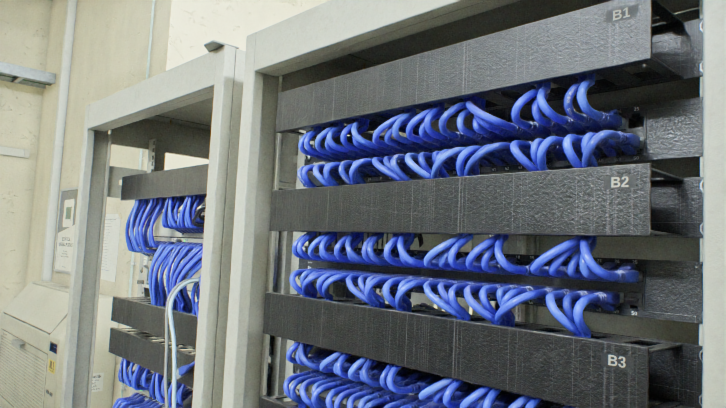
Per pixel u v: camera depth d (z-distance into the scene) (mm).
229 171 782
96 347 2398
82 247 1149
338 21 613
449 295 495
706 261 342
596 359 397
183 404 895
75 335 1136
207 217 776
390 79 567
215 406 759
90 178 1163
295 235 765
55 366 2311
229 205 781
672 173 506
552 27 445
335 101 625
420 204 525
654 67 413
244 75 740
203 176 926
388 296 548
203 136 1349
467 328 476
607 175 403
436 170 522
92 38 3062
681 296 422
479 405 472
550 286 497
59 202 3181
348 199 596
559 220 426
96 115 1129
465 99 521
